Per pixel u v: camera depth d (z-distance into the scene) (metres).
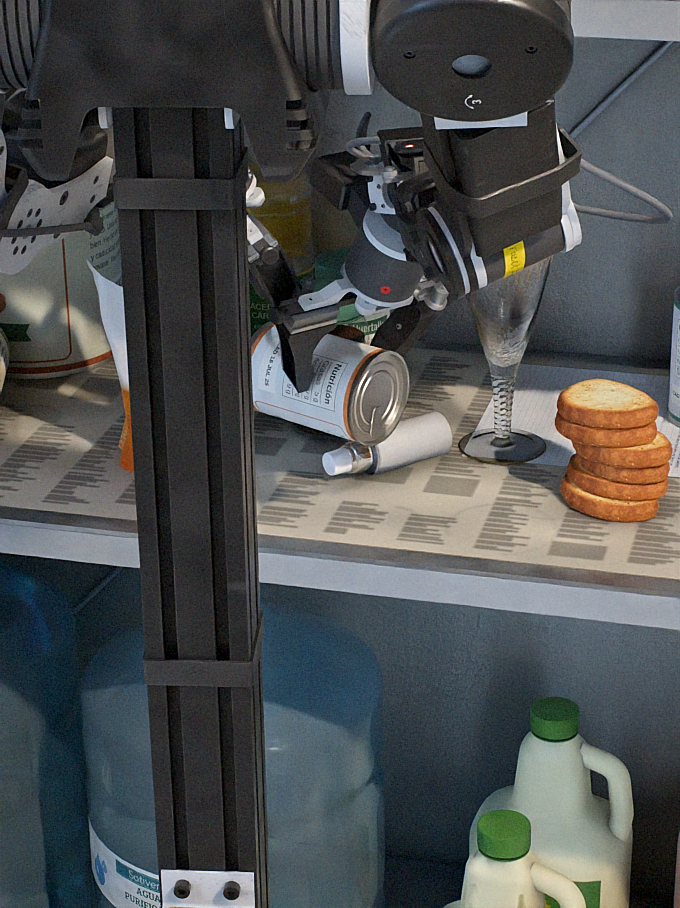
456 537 1.537
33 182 1.251
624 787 1.867
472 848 1.909
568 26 1.010
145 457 1.133
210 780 1.216
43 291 1.806
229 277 1.086
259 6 1.001
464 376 1.829
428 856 2.155
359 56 1.016
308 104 1.034
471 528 1.551
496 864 1.701
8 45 1.030
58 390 1.812
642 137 1.789
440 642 2.047
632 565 1.492
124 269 1.089
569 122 1.801
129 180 1.066
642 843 2.079
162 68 1.017
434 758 2.104
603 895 1.876
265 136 1.028
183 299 1.093
